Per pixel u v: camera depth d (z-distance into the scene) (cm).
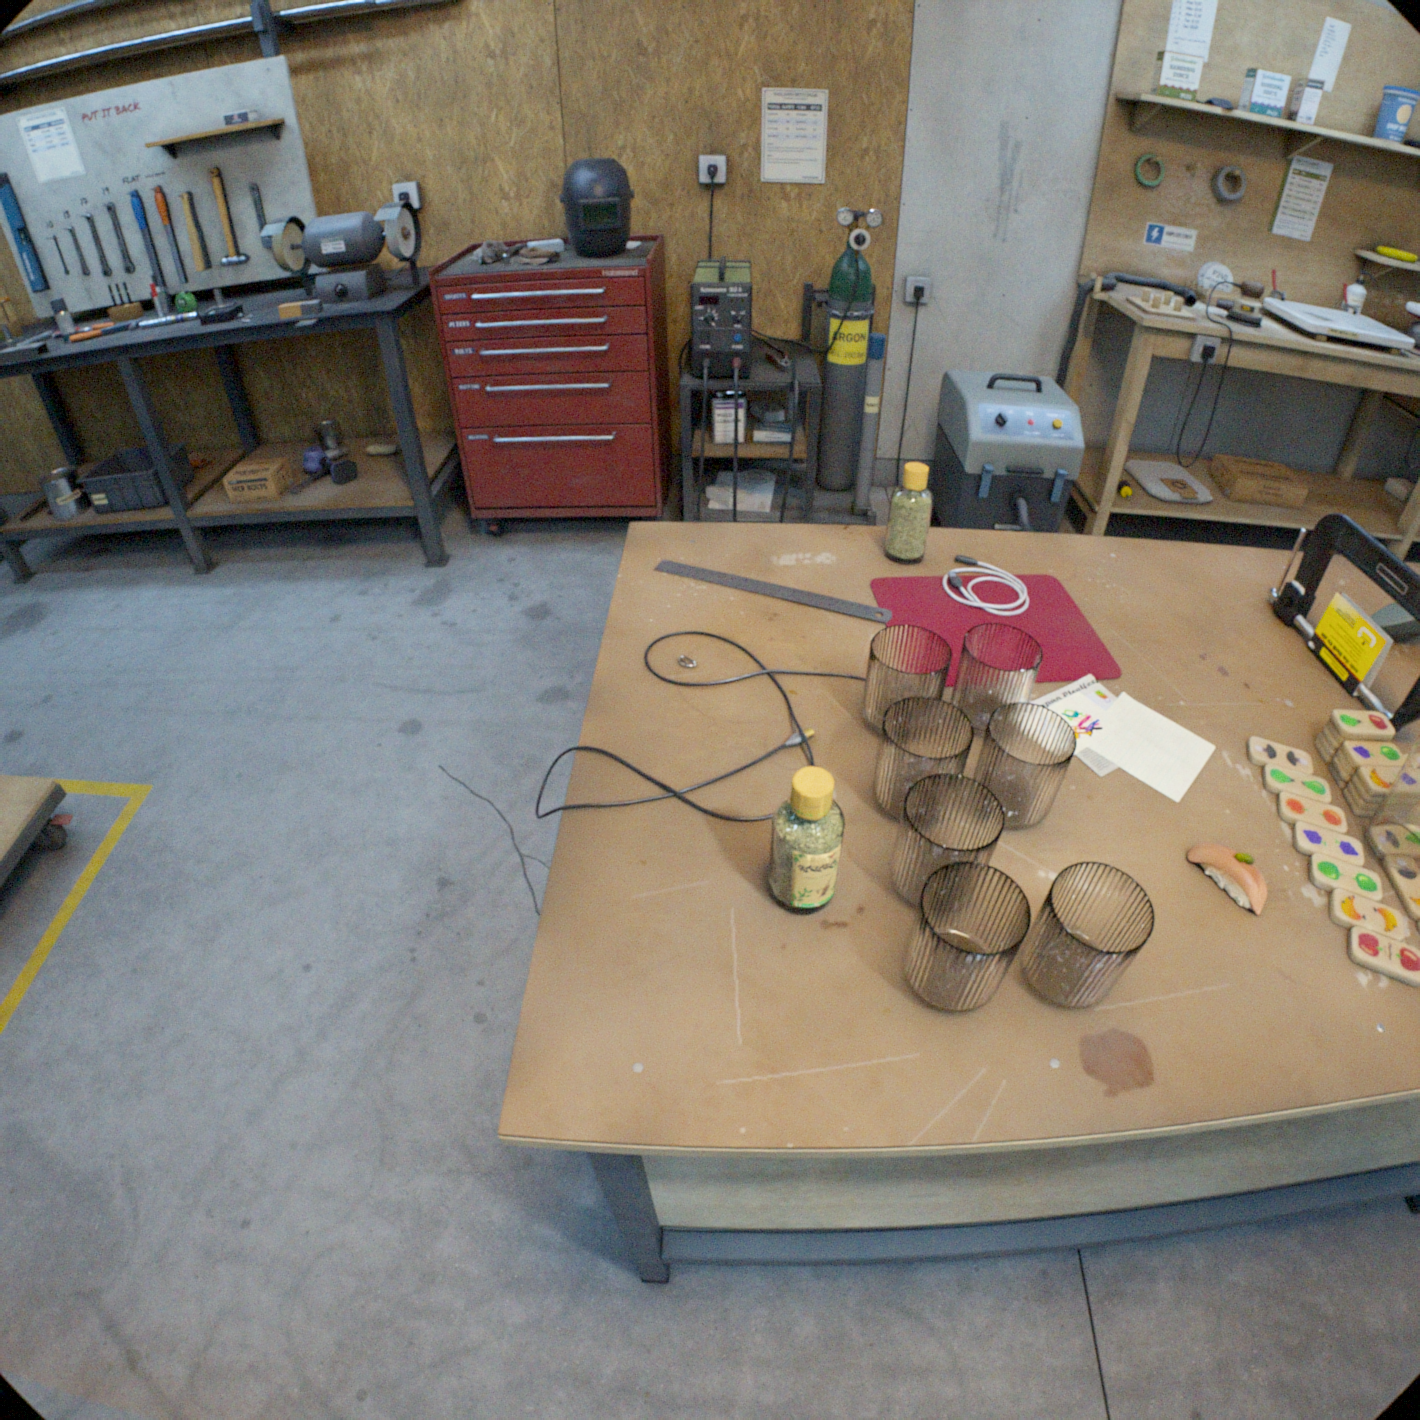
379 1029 140.4
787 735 84.8
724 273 214.5
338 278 214.0
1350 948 61.3
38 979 142.2
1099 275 247.5
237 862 169.4
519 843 175.5
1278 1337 94.8
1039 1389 94.0
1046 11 195.5
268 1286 103.8
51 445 295.5
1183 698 89.1
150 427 230.4
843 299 231.9
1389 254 218.0
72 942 150.0
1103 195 229.5
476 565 265.8
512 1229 114.2
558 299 218.7
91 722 205.9
